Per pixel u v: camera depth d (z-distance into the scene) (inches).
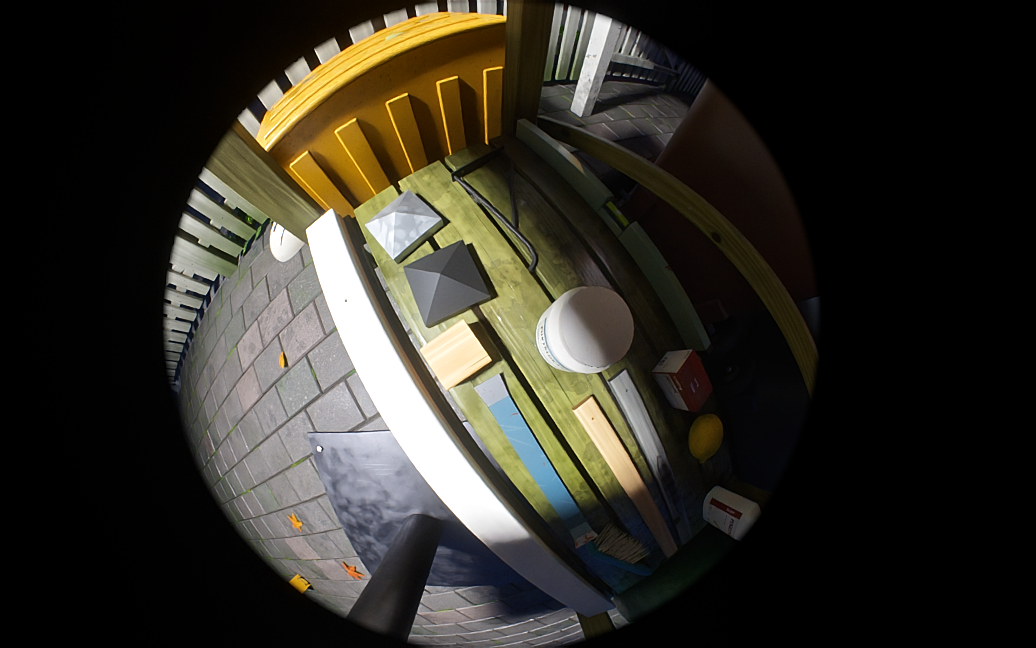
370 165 15.74
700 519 11.14
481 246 14.78
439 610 16.91
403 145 15.88
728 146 6.94
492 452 12.91
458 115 15.60
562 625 15.48
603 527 11.81
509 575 18.35
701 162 10.22
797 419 7.23
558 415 13.23
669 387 12.25
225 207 15.76
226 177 5.03
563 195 15.45
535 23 5.82
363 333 12.23
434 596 17.69
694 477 12.09
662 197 10.96
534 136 14.59
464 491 10.94
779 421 10.10
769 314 19.00
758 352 17.17
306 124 8.47
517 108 14.11
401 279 14.48
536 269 14.65
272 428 21.54
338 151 12.53
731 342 15.72
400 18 8.37
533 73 10.73
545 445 12.96
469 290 13.06
